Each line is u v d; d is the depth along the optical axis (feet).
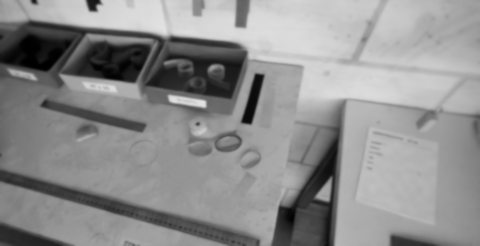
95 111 2.042
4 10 2.463
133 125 1.929
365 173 1.860
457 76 1.789
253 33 1.943
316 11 1.689
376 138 1.980
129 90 1.983
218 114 1.907
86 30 2.387
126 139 1.885
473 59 1.663
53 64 2.302
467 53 1.643
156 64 1.994
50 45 2.471
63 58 2.148
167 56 2.148
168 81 2.095
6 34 2.652
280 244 4.258
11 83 2.295
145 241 1.527
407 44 1.698
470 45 1.601
